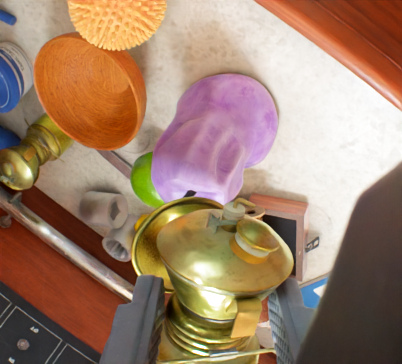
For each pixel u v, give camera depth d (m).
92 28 0.334
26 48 0.477
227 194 0.346
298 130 0.405
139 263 0.222
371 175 0.402
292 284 0.181
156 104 0.453
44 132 0.498
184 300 0.174
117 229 0.560
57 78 0.442
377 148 0.383
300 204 0.449
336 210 0.443
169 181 0.338
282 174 0.443
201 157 0.330
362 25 0.344
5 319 0.509
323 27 0.309
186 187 0.330
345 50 0.308
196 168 0.325
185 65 0.411
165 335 0.190
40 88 0.432
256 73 0.387
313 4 0.326
